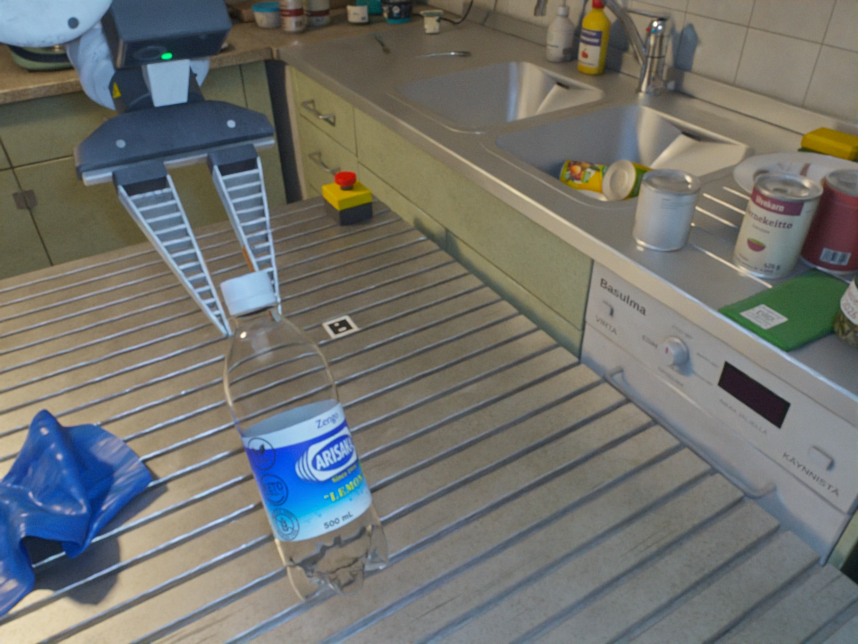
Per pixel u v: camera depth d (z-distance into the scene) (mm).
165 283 1075
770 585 632
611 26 1536
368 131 1497
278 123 2051
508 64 1626
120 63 411
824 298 791
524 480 738
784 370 722
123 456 767
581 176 1298
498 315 987
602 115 1348
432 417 820
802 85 1202
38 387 878
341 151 1675
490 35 1833
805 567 647
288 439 422
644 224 891
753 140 1200
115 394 866
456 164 1175
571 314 1058
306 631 604
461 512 706
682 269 860
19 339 963
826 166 1021
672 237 883
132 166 467
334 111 1631
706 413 873
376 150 1493
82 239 1798
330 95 1620
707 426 878
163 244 455
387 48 1734
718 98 1341
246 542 681
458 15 2034
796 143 1185
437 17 1830
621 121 1378
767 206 792
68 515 660
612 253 899
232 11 2047
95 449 785
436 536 690
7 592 639
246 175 493
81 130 1663
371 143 1504
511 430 800
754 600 620
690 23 1357
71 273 1111
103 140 457
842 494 729
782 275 835
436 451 775
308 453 425
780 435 776
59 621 616
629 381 987
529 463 758
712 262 872
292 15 1850
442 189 1289
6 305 1040
